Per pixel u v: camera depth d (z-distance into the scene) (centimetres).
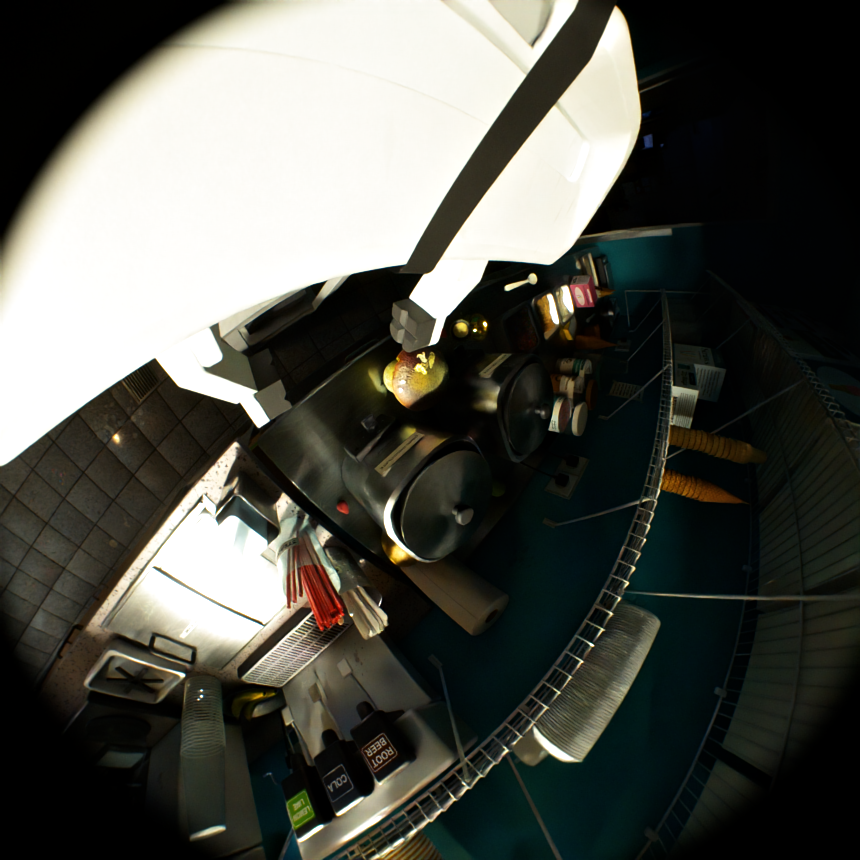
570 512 65.9
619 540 51.5
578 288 92.3
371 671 37.0
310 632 40.6
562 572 53.4
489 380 41.9
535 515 70.9
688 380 47.5
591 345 100.0
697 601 28.4
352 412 44.1
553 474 78.9
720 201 127.1
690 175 181.8
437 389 42.0
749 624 17.2
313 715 28.3
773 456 26.2
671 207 267.3
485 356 50.4
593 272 115.1
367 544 52.1
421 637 53.0
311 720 27.2
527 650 41.1
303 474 39.7
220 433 85.1
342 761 15.1
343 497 46.2
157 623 17.6
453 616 43.8
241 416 91.7
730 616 21.1
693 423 61.4
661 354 97.7
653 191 269.1
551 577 53.8
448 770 21.6
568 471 75.8
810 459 14.0
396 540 31.6
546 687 31.6
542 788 14.3
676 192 232.5
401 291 134.0
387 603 60.2
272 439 34.7
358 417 45.1
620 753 14.5
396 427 41.6
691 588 31.3
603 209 394.7
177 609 21.1
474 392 43.3
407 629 54.2
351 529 48.6
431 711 25.5
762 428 33.0
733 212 105.6
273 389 5.9
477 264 7.2
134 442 52.5
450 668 43.4
